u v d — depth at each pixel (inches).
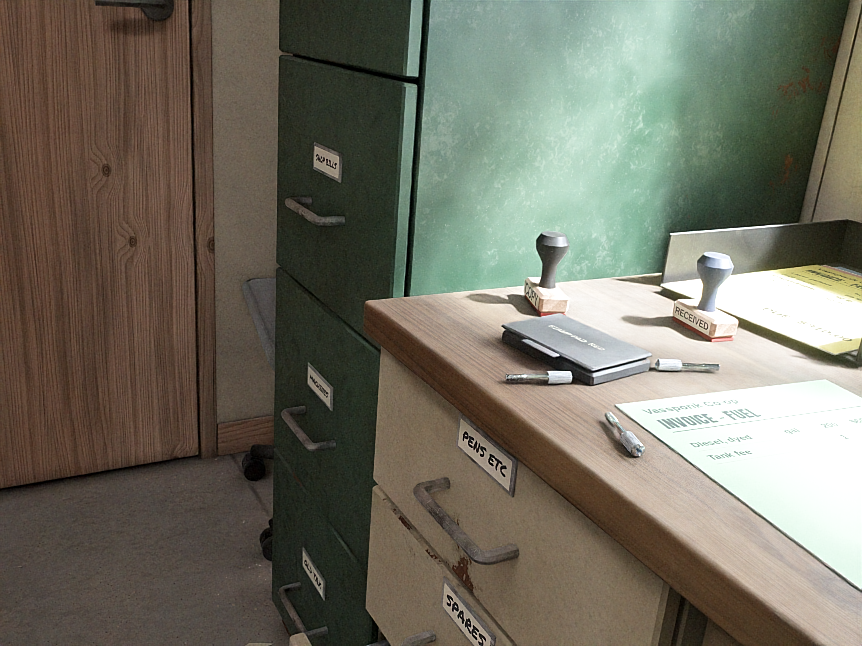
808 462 22.83
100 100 64.23
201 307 73.53
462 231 36.76
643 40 37.99
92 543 65.29
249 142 70.86
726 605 17.90
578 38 36.29
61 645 54.96
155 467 76.48
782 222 46.73
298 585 51.17
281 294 48.96
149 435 75.29
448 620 30.90
